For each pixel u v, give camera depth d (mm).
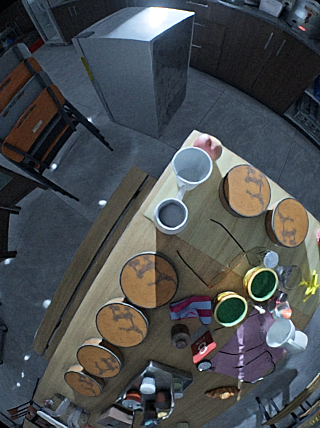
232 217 483
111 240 789
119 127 1314
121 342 404
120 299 447
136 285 422
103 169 1278
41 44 1569
